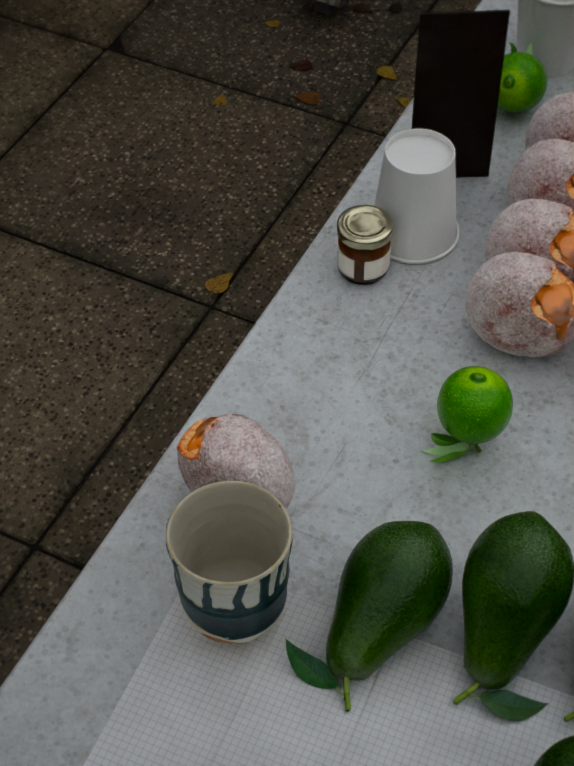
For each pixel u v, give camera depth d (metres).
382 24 2.625
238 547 0.934
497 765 0.866
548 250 1.069
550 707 0.891
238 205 2.296
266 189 2.321
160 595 0.948
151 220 2.274
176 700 0.896
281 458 0.936
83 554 1.848
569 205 1.123
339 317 1.118
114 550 0.973
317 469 1.018
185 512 0.885
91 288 2.173
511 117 1.282
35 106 2.470
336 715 0.889
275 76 2.523
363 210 1.123
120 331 2.113
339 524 0.986
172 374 2.055
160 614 0.939
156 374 2.056
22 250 2.230
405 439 1.035
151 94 2.490
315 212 2.284
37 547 1.862
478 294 1.048
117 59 2.558
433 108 1.169
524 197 1.140
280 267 2.201
